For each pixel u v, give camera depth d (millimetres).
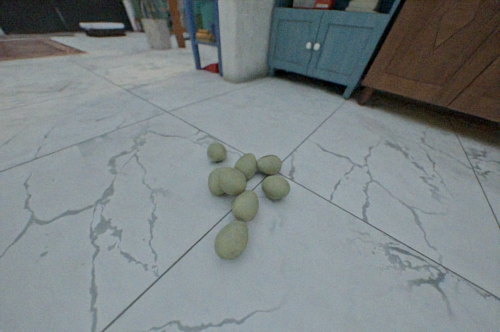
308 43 866
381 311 238
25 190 352
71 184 373
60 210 323
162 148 493
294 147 540
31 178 378
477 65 545
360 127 691
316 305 240
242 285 254
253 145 532
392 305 244
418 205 395
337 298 248
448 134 720
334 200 390
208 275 261
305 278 267
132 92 825
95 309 219
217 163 458
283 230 327
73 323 206
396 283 266
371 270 280
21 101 692
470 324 229
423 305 245
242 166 378
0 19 2543
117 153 465
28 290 226
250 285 255
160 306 228
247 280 260
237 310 231
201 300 237
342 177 451
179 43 2072
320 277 269
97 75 1028
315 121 696
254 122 649
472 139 704
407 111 899
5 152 440
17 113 610
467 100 609
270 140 561
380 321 229
